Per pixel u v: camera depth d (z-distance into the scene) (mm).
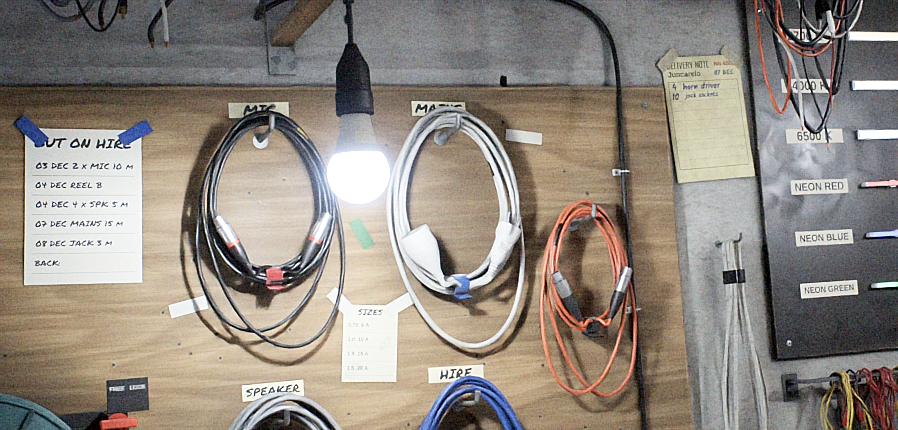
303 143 1867
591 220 2087
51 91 1794
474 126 1966
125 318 1795
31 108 1782
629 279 2022
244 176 1882
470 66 2059
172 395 1806
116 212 1806
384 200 1959
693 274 2167
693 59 2216
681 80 2201
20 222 1758
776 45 1904
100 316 1783
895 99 2357
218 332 1841
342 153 1533
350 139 1537
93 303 1782
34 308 1752
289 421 1777
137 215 1816
